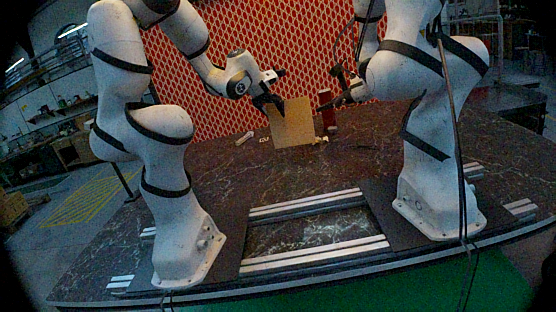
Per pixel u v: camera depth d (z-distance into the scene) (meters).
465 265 1.156
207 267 0.586
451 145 0.517
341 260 0.563
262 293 0.601
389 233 0.561
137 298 0.603
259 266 0.572
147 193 0.556
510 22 5.021
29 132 5.668
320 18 1.419
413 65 0.443
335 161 1.027
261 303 1.261
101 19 0.449
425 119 0.510
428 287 1.115
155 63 1.513
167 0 0.517
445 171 0.530
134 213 1.020
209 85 0.880
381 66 0.461
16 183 5.665
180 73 1.544
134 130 0.489
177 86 1.578
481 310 0.937
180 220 0.591
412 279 1.177
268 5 1.387
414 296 1.096
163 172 0.538
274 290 0.601
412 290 1.125
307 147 1.221
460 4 7.408
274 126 1.120
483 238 0.527
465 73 0.447
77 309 0.651
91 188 4.062
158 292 0.602
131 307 0.633
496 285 1.010
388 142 1.070
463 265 1.159
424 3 0.423
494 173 0.714
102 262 0.765
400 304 1.081
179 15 0.628
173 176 0.561
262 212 0.758
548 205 0.538
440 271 1.170
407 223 0.574
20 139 5.798
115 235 0.897
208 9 1.390
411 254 0.547
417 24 0.432
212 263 0.605
